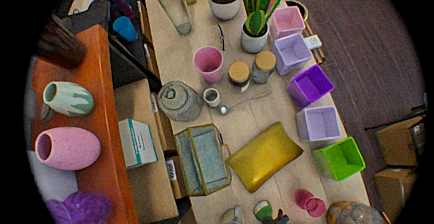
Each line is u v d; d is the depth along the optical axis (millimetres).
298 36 695
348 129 1426
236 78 622
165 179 661
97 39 435
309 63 772
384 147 1322
